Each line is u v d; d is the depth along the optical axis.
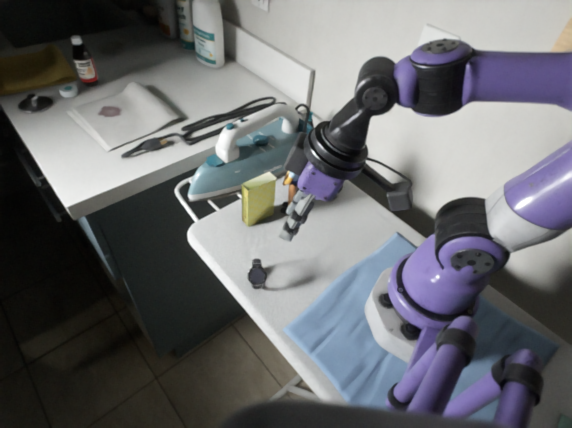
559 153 0.339
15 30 1.459
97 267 1.644
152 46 1.145
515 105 0.600
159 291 1.053
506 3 0.549
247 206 0.653
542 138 0.592
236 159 0.737
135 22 1.264
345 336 0.558
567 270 0.656
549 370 0.548
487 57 0.291
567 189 0.327
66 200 0.689
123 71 1.028
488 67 0.289
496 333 0.580
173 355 1.407
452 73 0.292
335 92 0.888
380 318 0.532
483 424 0.083
